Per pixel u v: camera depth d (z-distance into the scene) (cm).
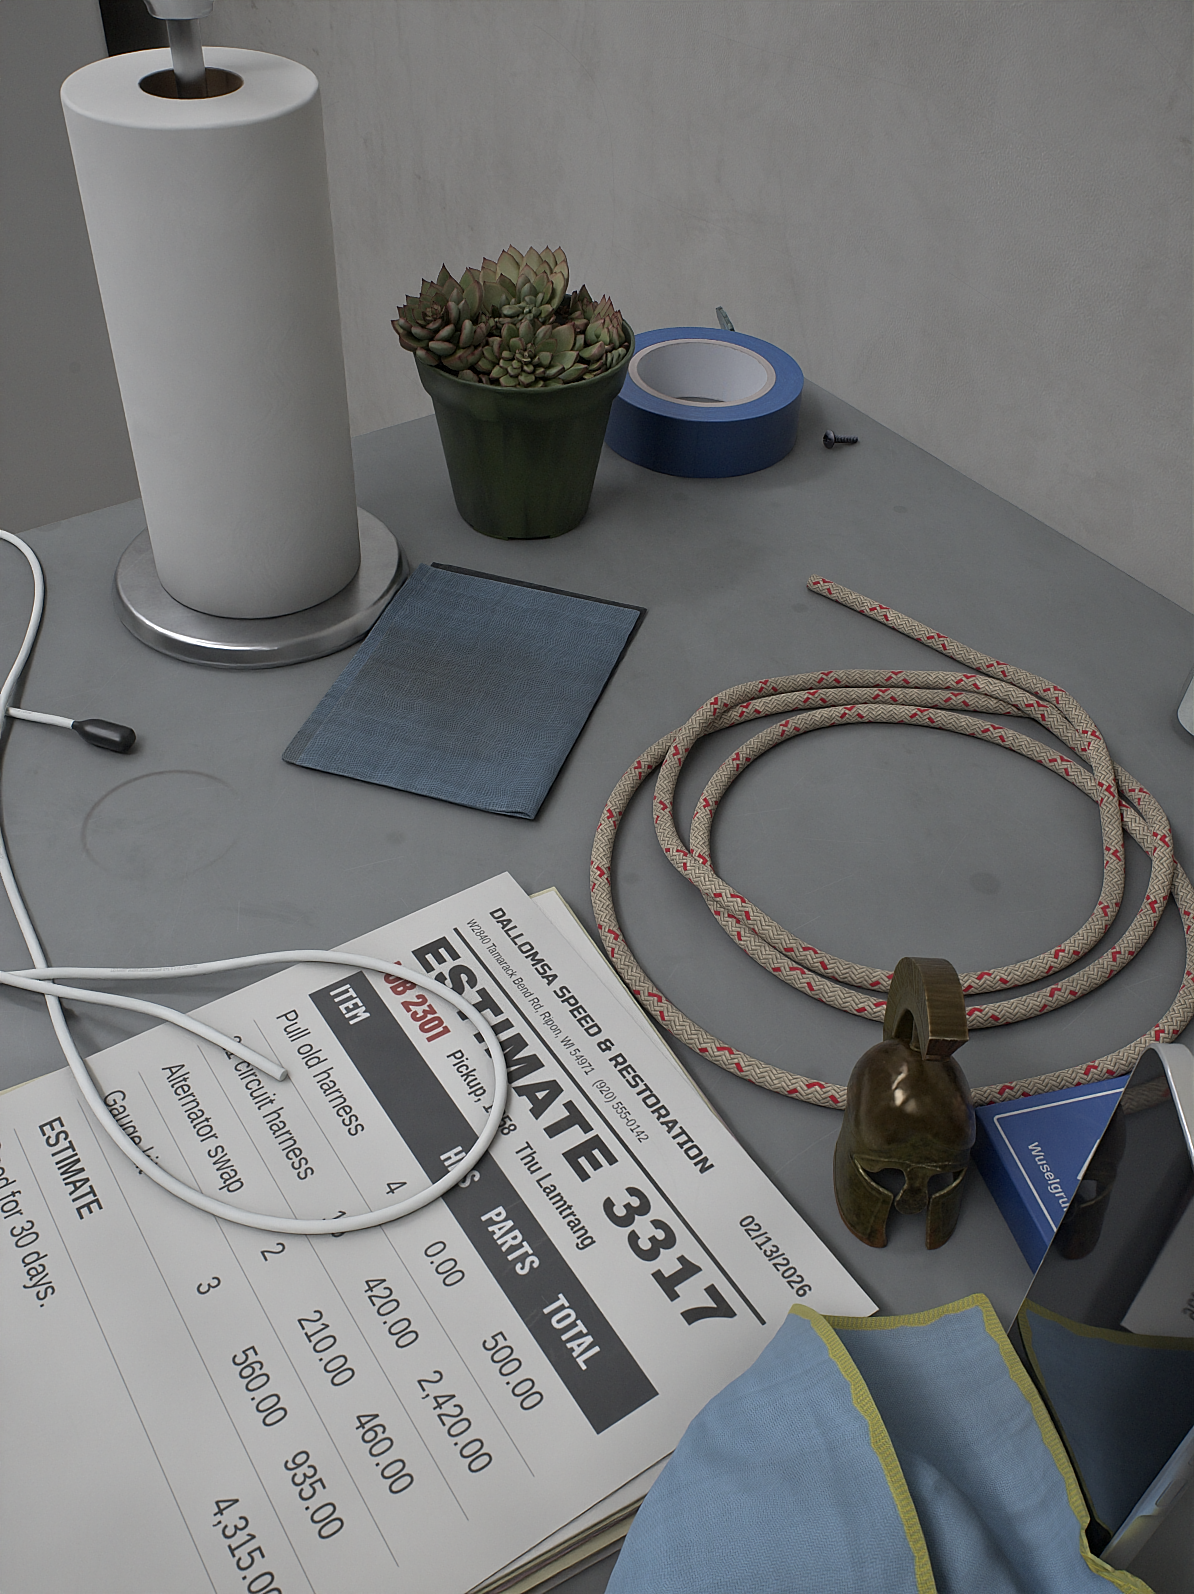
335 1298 42.9
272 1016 50.6
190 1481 38.9
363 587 70.5
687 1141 47.4
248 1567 37.3
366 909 56.5
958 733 65.8
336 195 140.9
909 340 85.0
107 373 170.1
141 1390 40.6
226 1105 47.8
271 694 66.1
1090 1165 36.2
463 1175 45.9
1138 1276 32.6
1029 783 63.4
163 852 58.4
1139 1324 32.4
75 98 54.8
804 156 86.6
